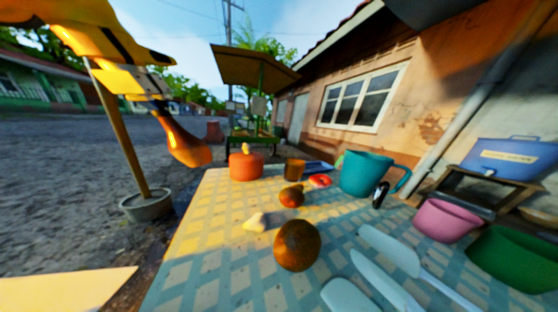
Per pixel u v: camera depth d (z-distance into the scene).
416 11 0.934
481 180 0.884
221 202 0.282
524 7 0.750
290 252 0.146
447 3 0.870
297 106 3.558
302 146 3.183
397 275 0.176
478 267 0.200
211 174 0.408
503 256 0.180
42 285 0.184
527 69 0.743
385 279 0.160
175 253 0.171
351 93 1.944
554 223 0.592
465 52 0.941
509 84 0.792
